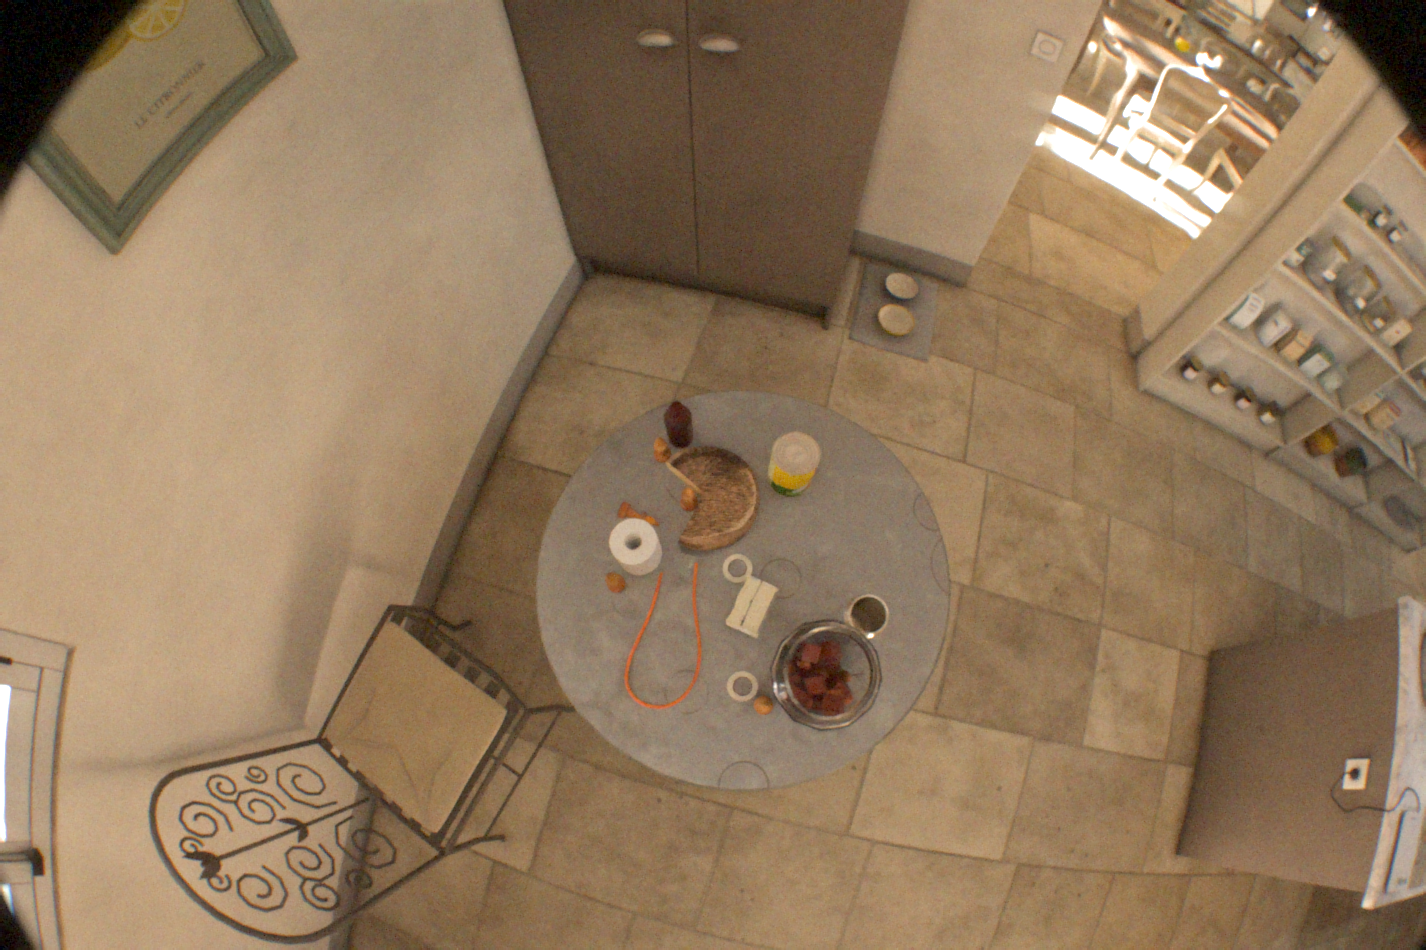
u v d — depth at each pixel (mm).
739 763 837
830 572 922
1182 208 2337
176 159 401
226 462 747
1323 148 705
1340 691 939
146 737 612
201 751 757
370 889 1380
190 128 395
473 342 1451
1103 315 2017
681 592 911
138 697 597
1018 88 1135
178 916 625
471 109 1004
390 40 667
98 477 476
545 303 1781
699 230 1596
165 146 374
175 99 342
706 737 848
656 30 936
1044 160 2337
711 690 868
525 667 1602
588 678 871
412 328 1170
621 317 1944
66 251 300
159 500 611
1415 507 1596
